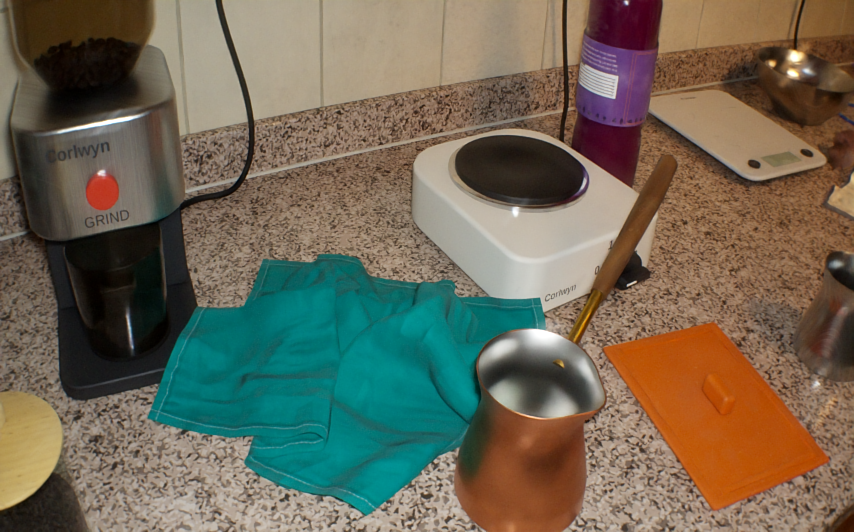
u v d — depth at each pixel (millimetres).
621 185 673
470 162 673
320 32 762
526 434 403
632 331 601
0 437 341
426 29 821
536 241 590
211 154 745
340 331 547
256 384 510
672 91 1047
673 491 467
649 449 497
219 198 741
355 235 697
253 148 745
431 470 477
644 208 500
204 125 741
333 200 747
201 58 708
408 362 534
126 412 499
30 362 531
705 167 854
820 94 927
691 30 1035
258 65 742
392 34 803
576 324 462
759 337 600
